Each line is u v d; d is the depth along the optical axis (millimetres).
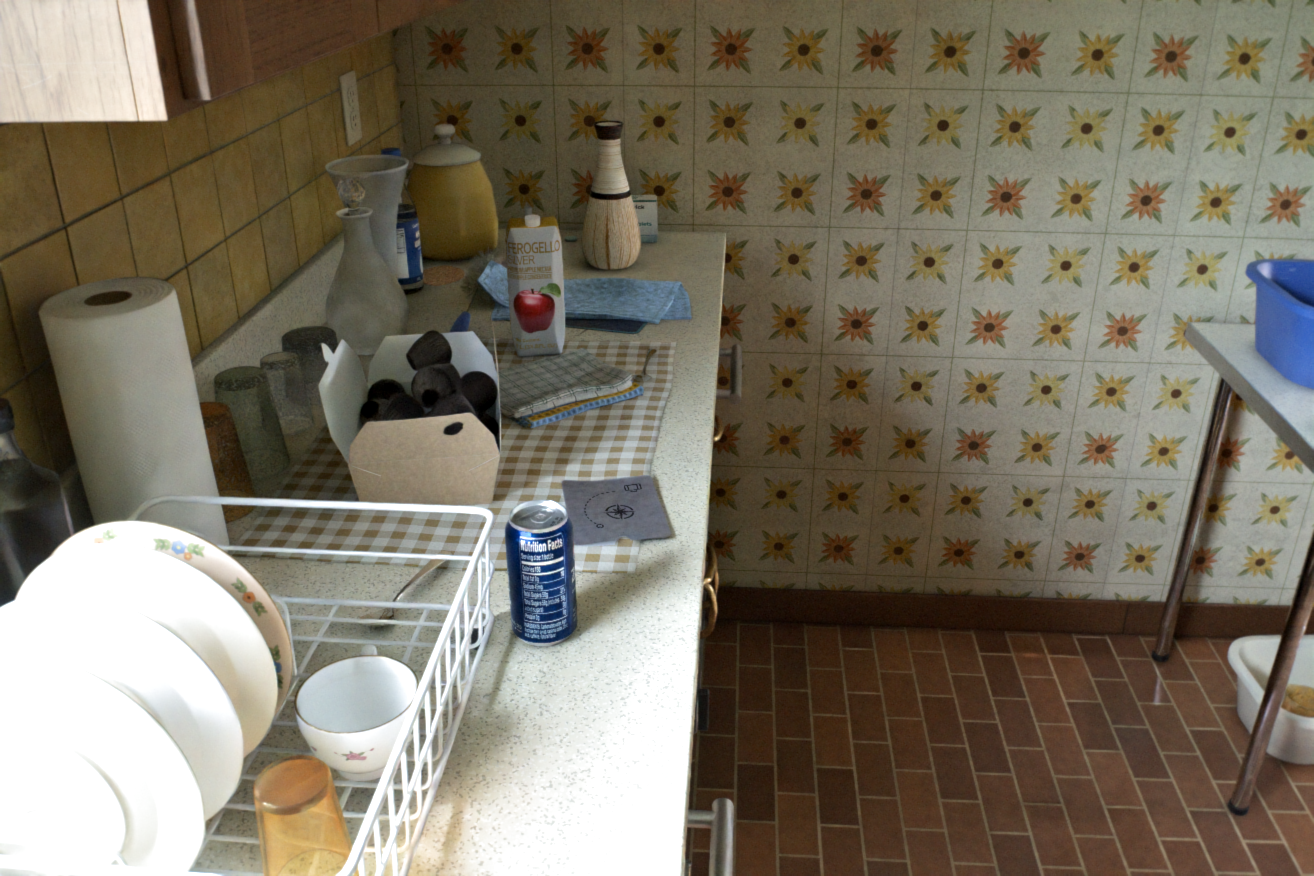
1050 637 2504
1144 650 2455
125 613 681
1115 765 2131
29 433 1022
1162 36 1960
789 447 2379
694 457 1323
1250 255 2118
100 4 643
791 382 2313
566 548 959
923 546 2459
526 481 1270
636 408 1445
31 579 751
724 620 2576
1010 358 2251
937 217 2138
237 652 756
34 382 1027
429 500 1214
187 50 675
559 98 2097
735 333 2276
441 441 1173
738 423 2364
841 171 2115
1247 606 2449
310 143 1685
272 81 1537
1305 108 1991
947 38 1994
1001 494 2388
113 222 1152
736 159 2121
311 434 1385
